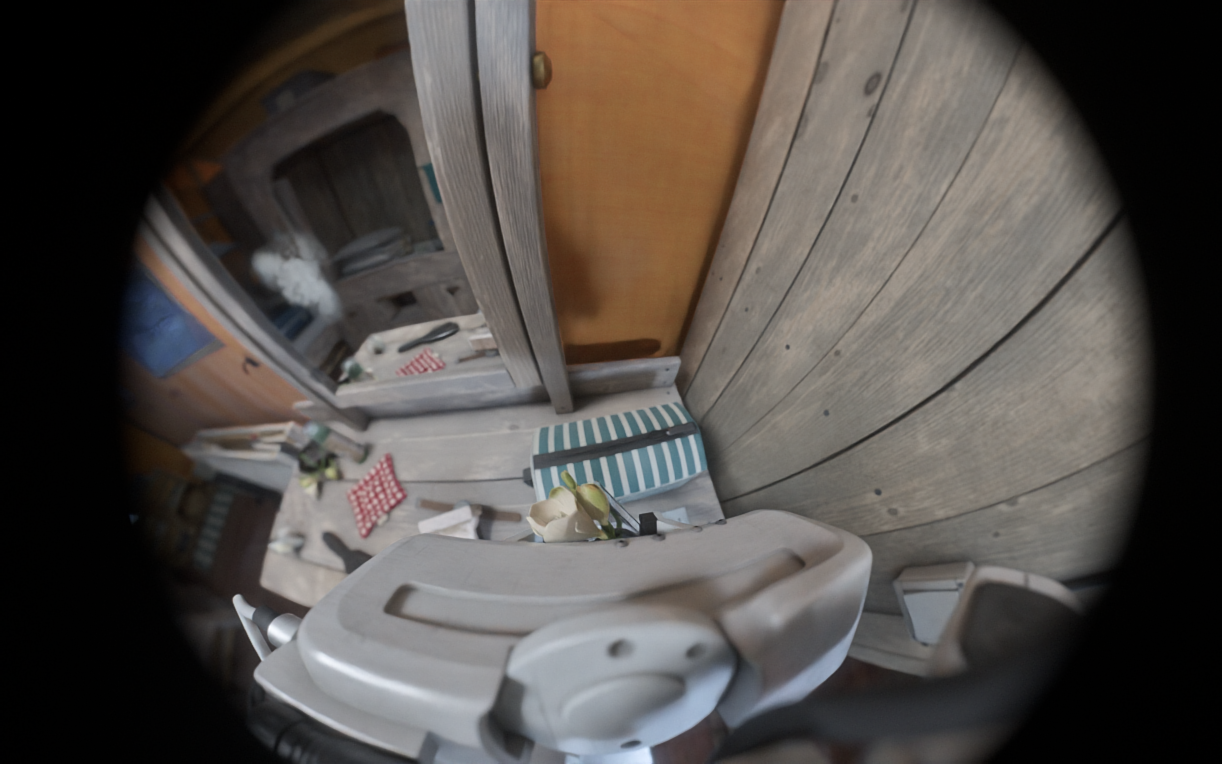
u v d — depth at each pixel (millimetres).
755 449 327
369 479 269
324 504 205
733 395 380
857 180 109
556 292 405
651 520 124
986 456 50
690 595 51
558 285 394
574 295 422
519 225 165
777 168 187
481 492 325
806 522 72
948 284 70
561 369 340
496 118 89
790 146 157
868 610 107
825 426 202
